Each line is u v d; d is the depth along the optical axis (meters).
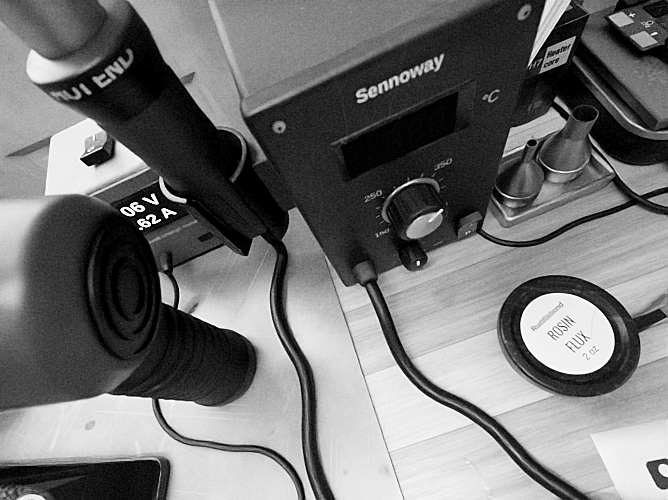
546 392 0.176
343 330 0.212
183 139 0.127
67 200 0.092
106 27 0.096
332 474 0.180
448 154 0.143
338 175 0.130
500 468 0.167
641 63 0.198
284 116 0.101
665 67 0.193
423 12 0.100
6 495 0.207
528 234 0.213
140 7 0.368
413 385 0.192
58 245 0.082
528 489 0.161
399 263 0.217
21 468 0.213
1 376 0.078
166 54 0.413
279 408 0.201
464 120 0.128
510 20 0.101
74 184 0.189
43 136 0.451
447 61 0.105
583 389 0.154
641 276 0.188
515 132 0.248
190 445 0.202
